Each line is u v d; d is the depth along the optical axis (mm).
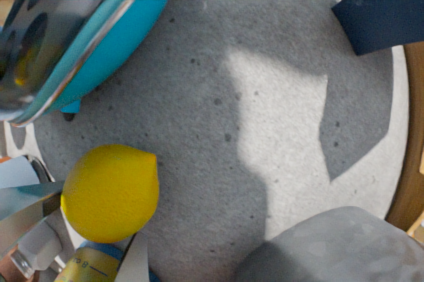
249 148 109
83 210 57
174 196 117
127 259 67
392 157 112
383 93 98
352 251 65
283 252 103
